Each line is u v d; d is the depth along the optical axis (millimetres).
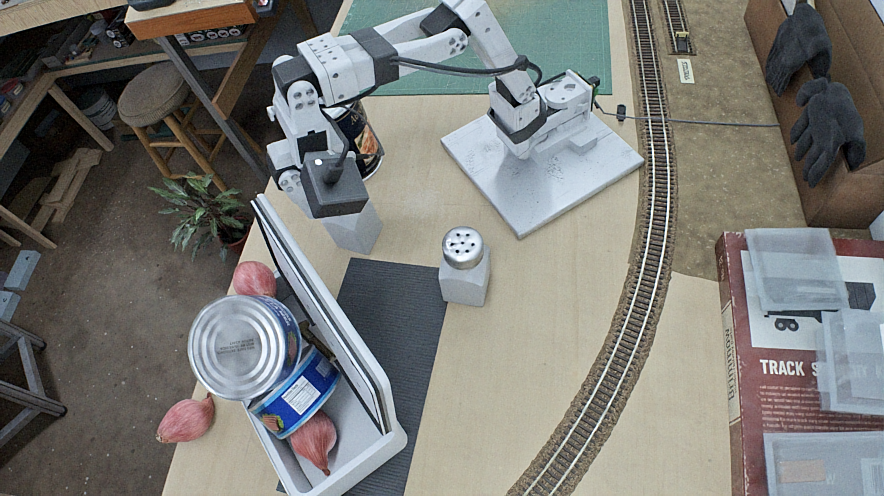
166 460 1589
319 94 389
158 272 2008
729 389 443
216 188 2189
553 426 465
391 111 718
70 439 1686
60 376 1836
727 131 597
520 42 743
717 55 666
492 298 543
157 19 1195
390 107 723
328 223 558
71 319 1972
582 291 529
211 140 2365
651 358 480
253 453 501
